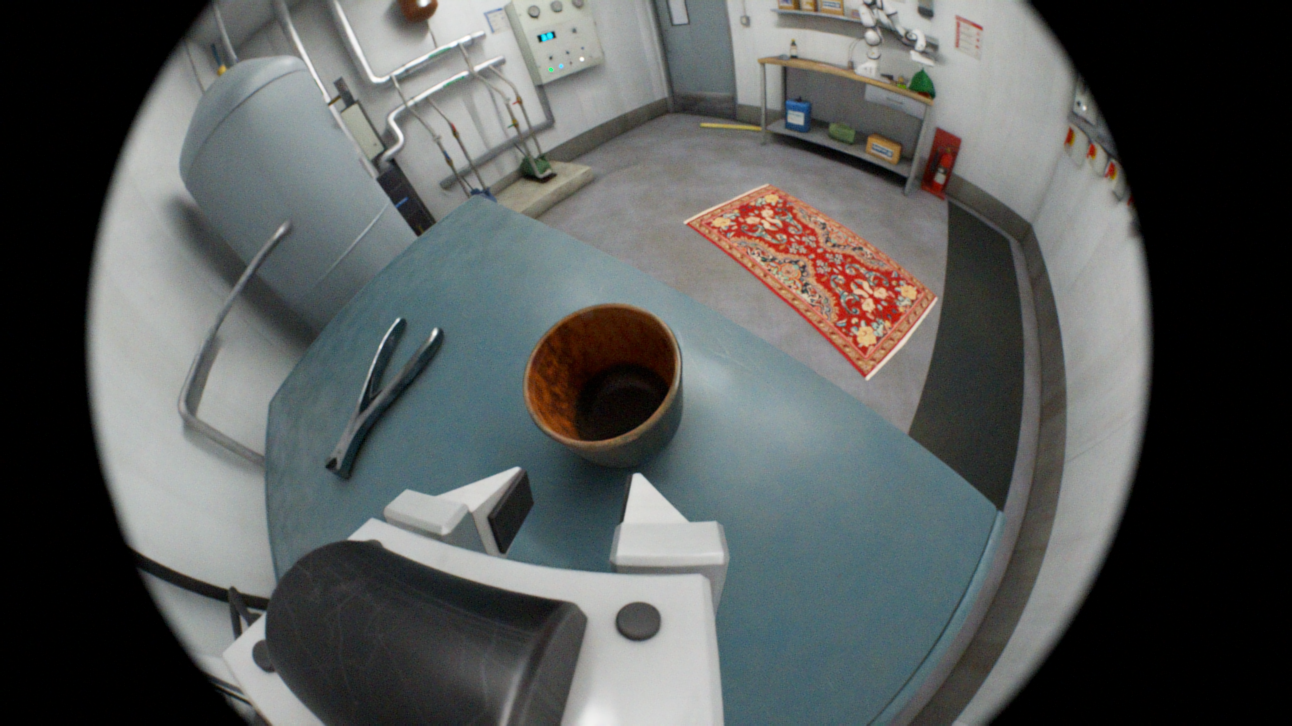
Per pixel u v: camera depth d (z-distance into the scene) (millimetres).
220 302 359
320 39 769
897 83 1121
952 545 98
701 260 1697
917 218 1519
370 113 1477
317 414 310
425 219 2043
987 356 883
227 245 435
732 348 231
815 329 1285
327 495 230
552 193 2388
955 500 114
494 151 2385
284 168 370
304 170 422
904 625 83
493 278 357
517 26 1687
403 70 1366
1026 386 688
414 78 1543
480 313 326
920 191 1680
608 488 193
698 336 245
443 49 1452
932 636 65
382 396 268
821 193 1854
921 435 865
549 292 316
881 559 117
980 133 949
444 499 63
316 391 341
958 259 1239
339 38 881
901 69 1180
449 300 357
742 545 153
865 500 143
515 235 404
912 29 803
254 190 324
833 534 139
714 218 1882
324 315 639
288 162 373
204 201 226
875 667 73
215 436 205
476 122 2149
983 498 102
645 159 2653
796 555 139
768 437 187
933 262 1291
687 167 2394
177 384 156
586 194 2462
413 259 465
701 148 2591
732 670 106
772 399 201
